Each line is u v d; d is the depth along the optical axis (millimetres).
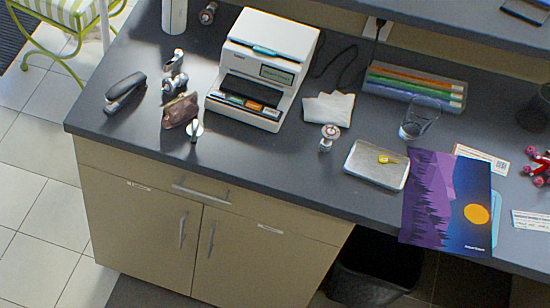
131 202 1720
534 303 1951
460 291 2272
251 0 1662
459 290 2274
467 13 1433
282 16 1668
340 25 1624
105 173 1639
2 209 2428
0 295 2236
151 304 2227
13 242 2352
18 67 2831
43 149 2586
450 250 1307
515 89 1545
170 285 2111
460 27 1409
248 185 1404
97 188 1725
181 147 1434
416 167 1405
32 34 2946
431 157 1428
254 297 1945
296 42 1416
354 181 1390
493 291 2274
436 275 2305
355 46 1610
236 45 1424
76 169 2535
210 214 1618
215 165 1408
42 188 2485
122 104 1489
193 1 1700
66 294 2242
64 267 2299
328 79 1553
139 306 2222
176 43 1613
